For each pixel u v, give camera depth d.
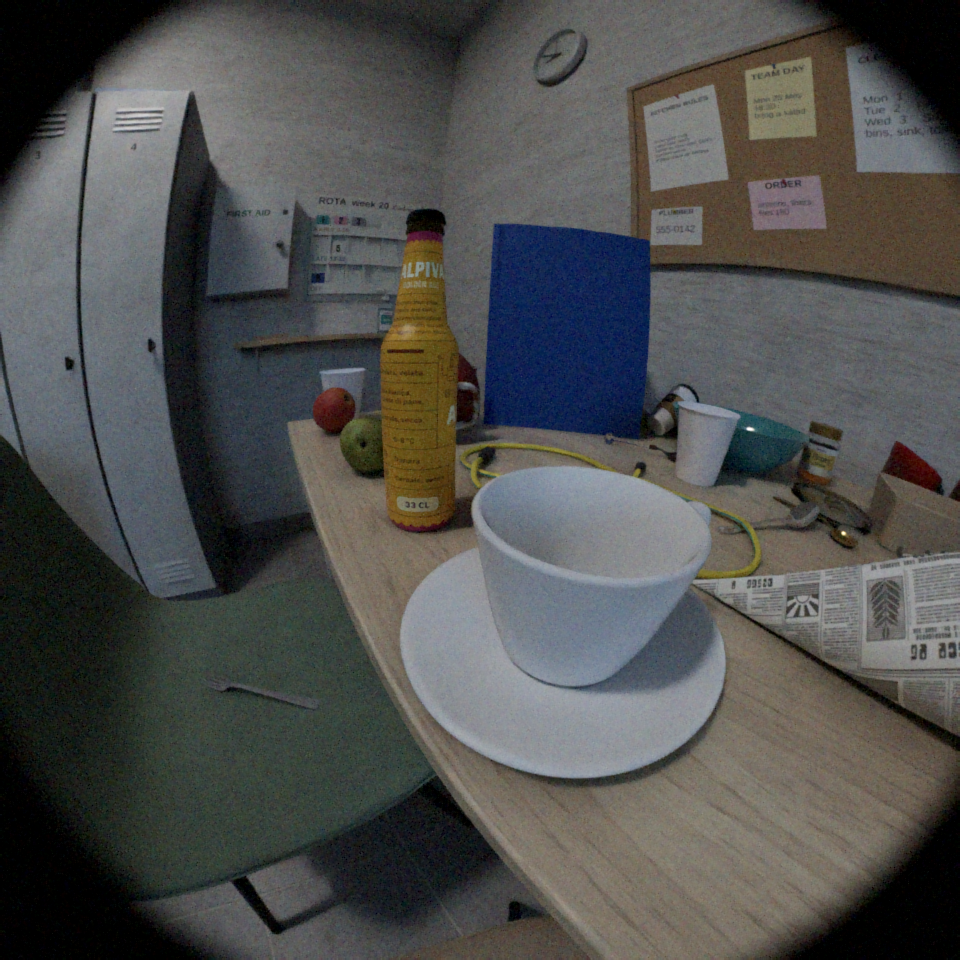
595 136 0.696
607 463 0.427
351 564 0.209
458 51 1.025
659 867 0.054
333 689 0.372
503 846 0.068
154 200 0.483
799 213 0.381
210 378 1.134
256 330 1.193
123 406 0.637
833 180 0.296
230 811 0.175
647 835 0.066
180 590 0.878
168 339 0.706
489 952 0.105
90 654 0.208
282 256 1.035
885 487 0.244
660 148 0.559
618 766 0.080
